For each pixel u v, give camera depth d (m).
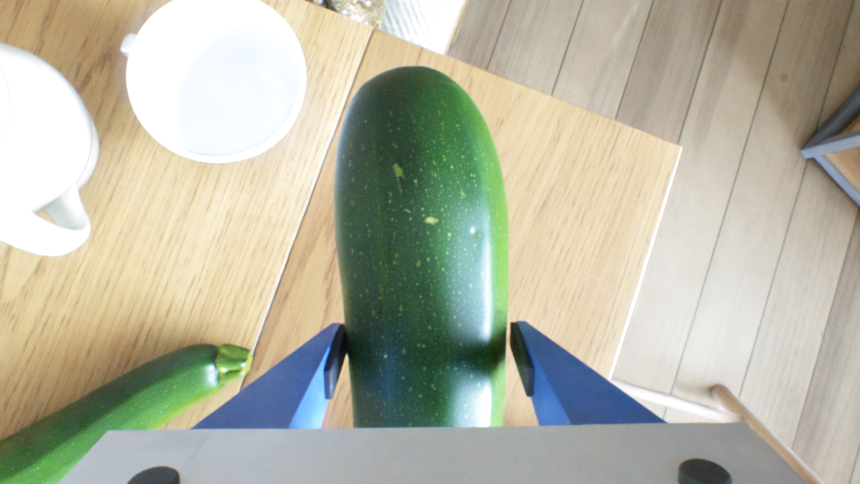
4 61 0.283
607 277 0.400
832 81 1.250
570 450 0.079
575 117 0.405
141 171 0.374
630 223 0.404
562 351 0.151
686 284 1.190
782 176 1.225
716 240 1.202
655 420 0.112
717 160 1.213
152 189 0.374
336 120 0.388
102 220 0.369
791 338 1.206
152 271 0.371
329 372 0.147
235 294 0.375
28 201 0.314
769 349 1.200
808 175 1.231
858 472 1.203
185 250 0.374
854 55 1.259
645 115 1.203
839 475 1.199
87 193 0.369
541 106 0.403
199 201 0.376
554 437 0.082
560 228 0.399
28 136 0.289
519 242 0.396
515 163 0.399
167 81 0.349
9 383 0.358
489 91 0.400
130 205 0.372
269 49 0.362
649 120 1.203
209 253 0.375
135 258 0.370
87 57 0.374
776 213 1.219
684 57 1.219
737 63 1.230
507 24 1.184
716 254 1.200
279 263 0.379
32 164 0.297
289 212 0.382
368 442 0.081
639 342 1.173
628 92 1.202
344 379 0.379
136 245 0.371
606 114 1.194
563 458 0.077
